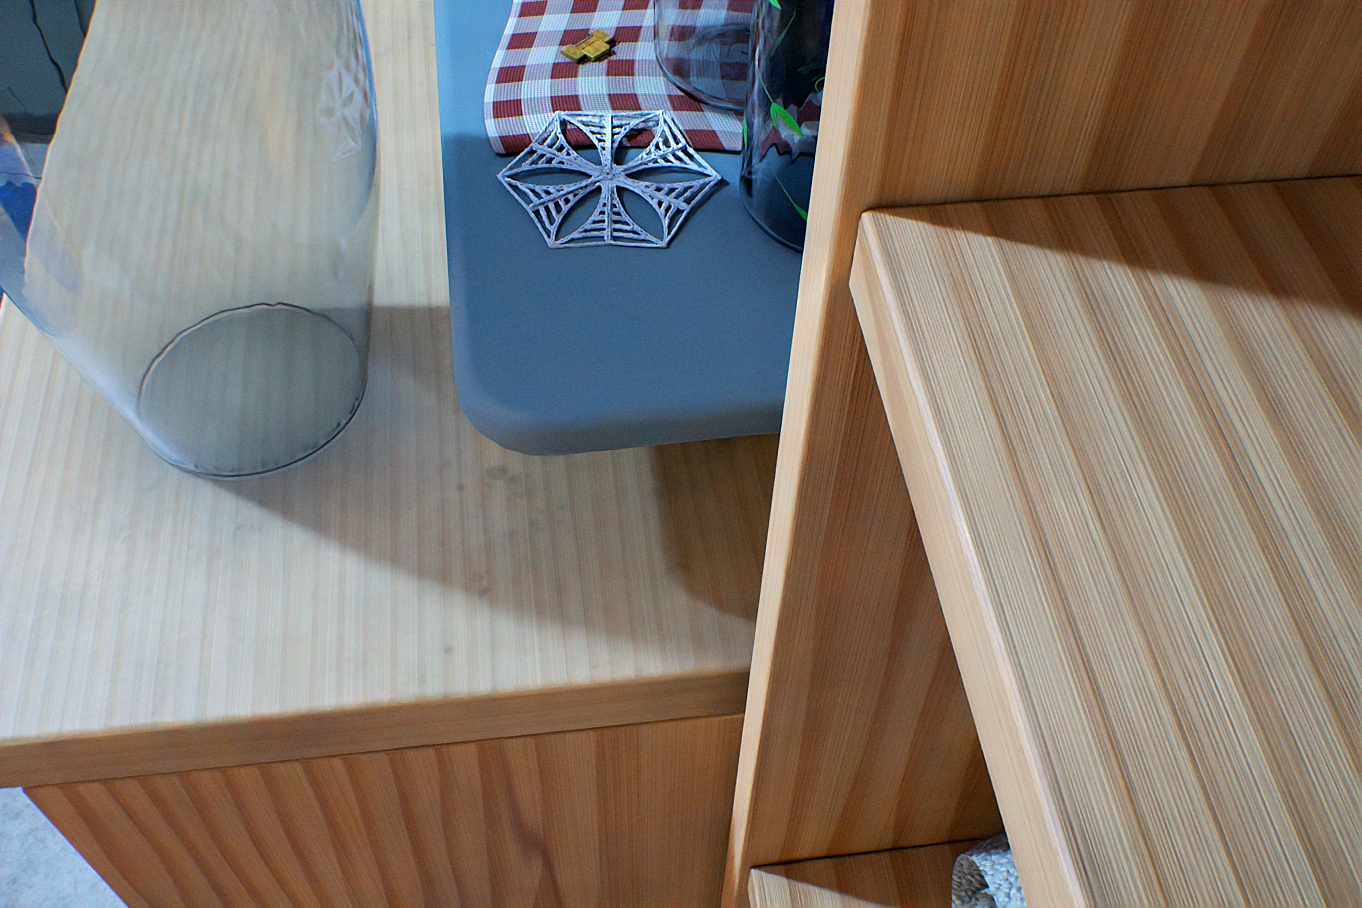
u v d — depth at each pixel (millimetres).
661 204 474
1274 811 168
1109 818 168
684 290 448
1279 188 242
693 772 517
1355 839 166
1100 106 226
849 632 360
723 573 479
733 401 421
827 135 239
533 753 486
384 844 534
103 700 443
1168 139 234
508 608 468
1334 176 246
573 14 542
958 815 478
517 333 435
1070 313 222
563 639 461
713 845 581
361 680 450
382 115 633
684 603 471
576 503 496
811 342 270
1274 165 242
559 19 540
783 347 433
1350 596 189
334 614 465
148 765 456
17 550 479
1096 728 175
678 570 479
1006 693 180
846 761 427
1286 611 187
